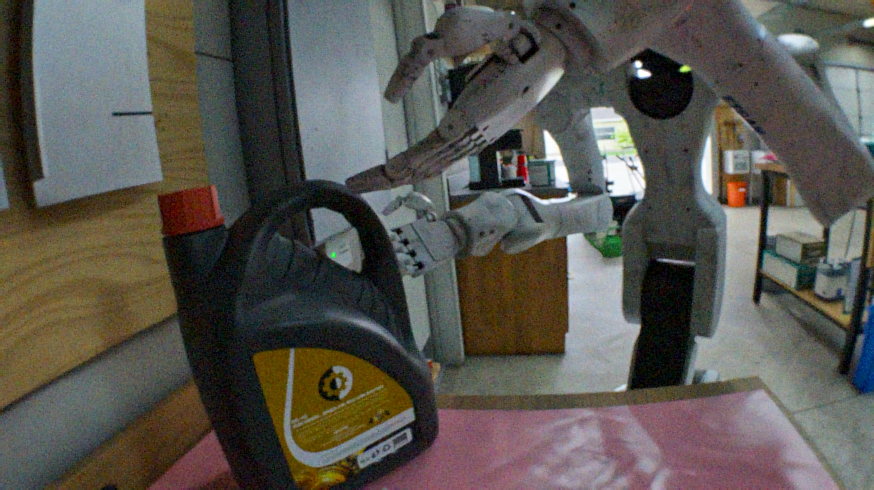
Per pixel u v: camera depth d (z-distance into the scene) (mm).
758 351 1623
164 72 371
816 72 365
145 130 321
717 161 5250
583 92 705
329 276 298
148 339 360
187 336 237
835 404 1063
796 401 1188
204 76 460
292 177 530
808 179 281
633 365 751
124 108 294
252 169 542
